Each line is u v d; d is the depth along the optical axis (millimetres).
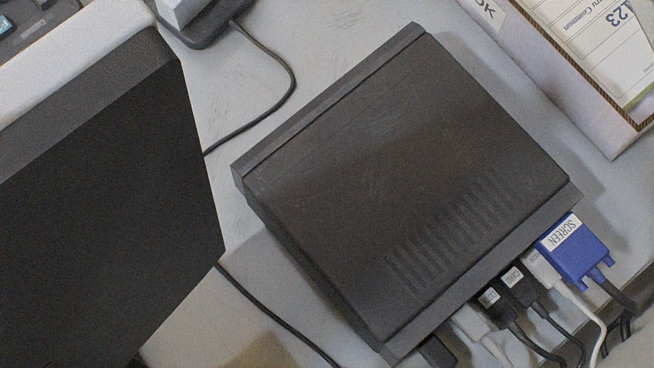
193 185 366
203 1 674
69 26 256
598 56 681
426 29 695
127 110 259
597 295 634
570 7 693
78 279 296
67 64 253
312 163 601
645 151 666
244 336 624
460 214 591
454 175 599
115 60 256
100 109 252
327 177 598
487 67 686
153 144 280
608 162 664
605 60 680
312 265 584
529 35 643
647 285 799
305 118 611
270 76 682
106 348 380
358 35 693
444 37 693
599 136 653
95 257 296
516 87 681
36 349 306
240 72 683
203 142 666
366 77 620
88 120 251
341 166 600
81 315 317
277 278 636
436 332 626
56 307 298
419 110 613
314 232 587
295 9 699
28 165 247
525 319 629
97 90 253
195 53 688
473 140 606
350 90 623
